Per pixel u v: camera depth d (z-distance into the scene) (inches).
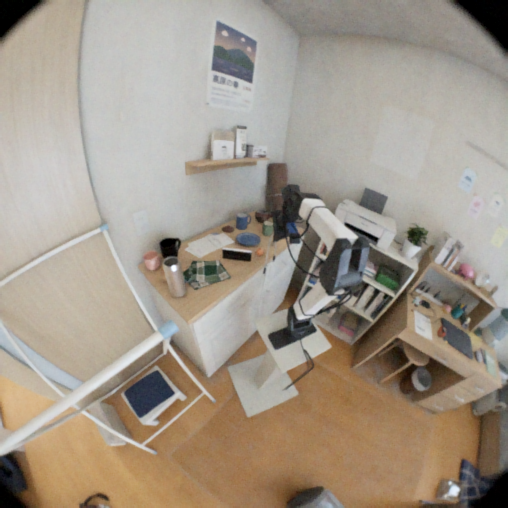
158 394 32.08
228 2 12.43
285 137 50.43
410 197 35.76
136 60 13.20
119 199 24.24
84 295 23.60
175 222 36.01
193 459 27.01
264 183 54.47
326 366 50.20
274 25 21.33
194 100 24.23
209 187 38.60
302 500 16.00
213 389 43.01
